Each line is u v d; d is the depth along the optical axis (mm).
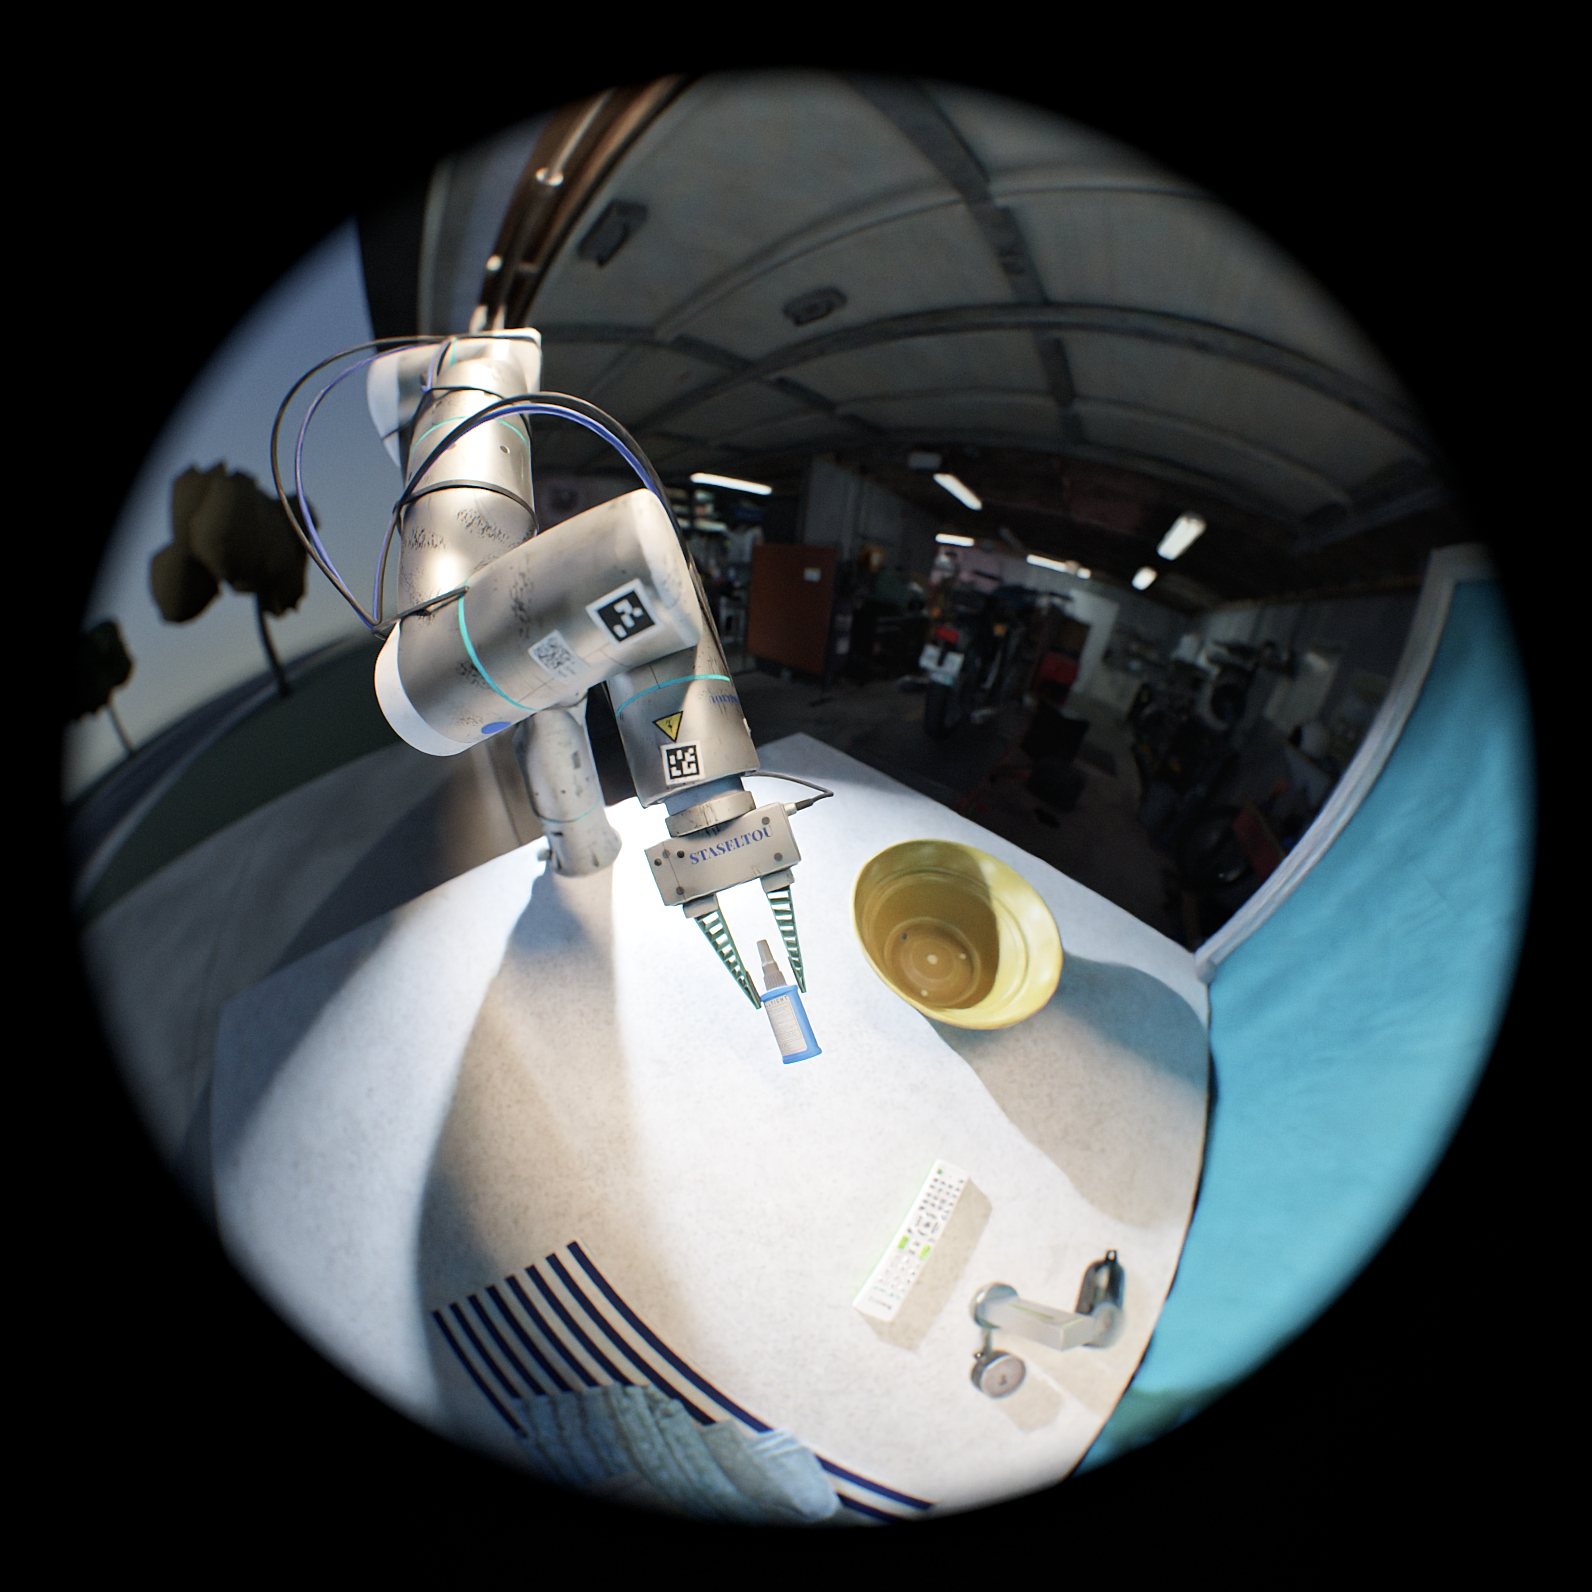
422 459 105
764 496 4945
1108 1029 408
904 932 570
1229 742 2134
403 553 118
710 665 246
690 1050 387
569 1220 186
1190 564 2104
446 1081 260
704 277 383
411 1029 291
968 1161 282
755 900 604
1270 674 1559
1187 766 3025
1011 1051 401
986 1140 301
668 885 248
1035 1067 376
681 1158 276
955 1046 413
